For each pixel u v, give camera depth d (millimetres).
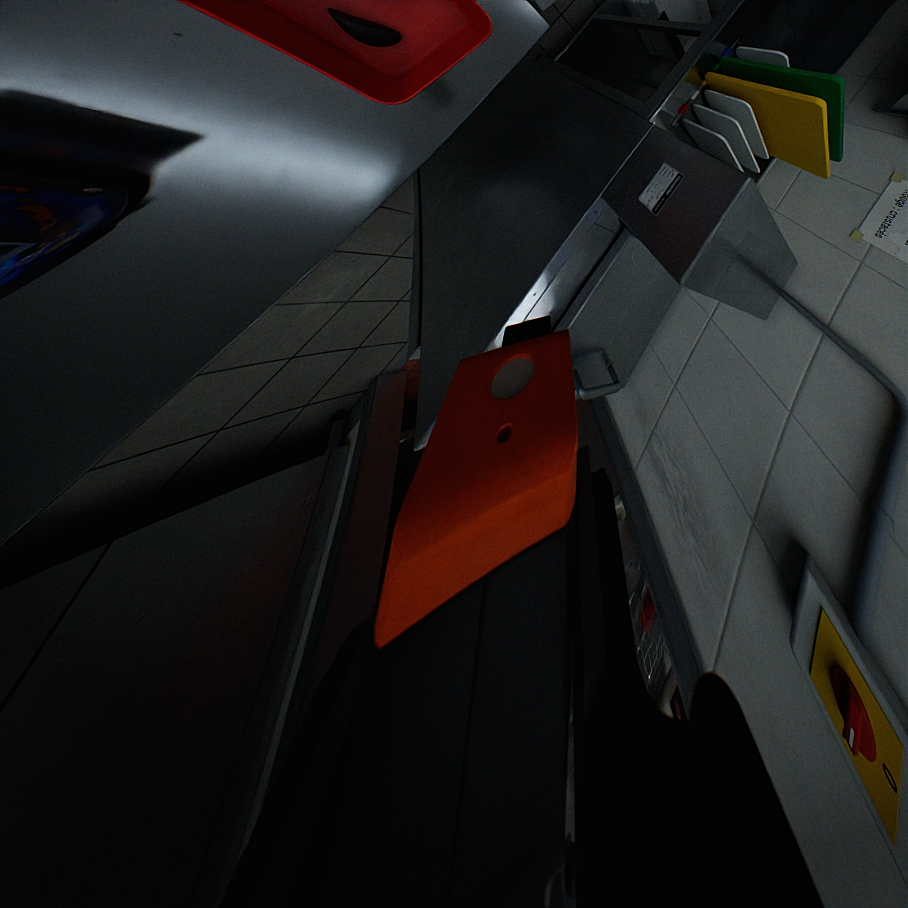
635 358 866
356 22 312
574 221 528
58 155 283
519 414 93
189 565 1075
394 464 1321
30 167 280
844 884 563
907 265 734
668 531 732
